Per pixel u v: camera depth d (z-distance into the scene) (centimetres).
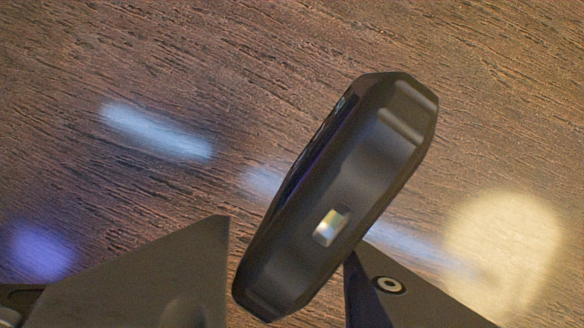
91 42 30.5
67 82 30.2
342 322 28.1
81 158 29.6
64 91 30.1
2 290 11.6
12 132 29.9
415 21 30.2
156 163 29.4
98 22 30.6
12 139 29.8
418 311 9.1
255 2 30.5
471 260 28.4
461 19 30.2
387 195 8.6
